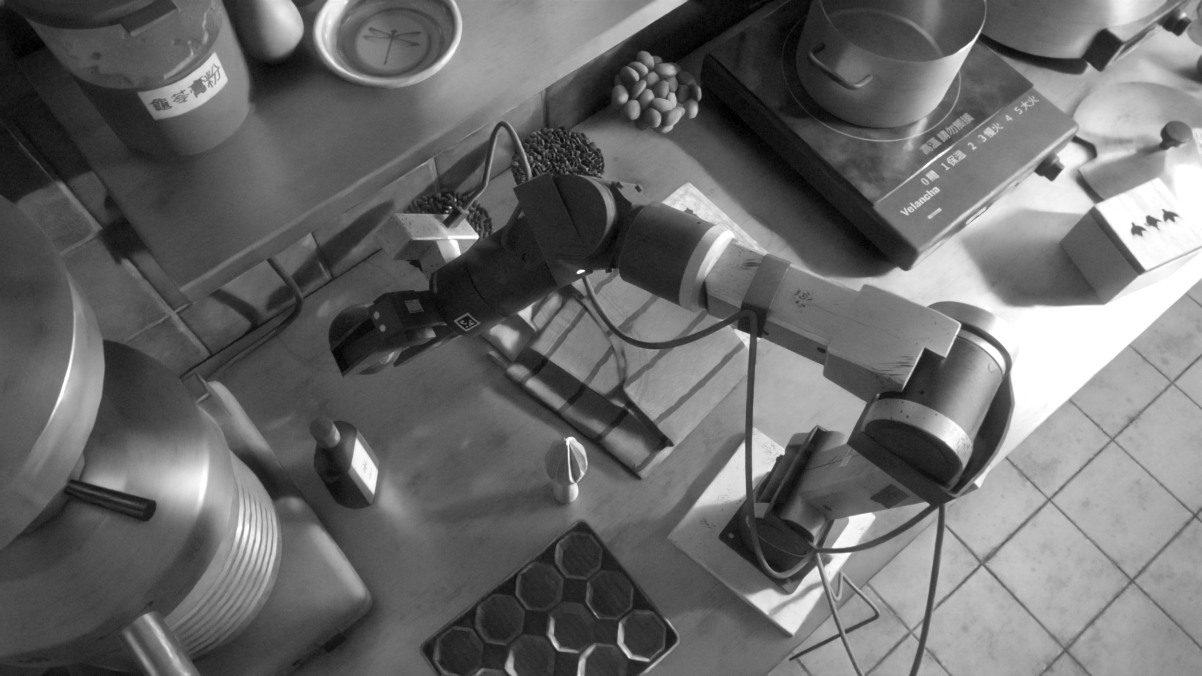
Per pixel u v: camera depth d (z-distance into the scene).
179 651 0.630
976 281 1.086
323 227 0.983
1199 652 1.733
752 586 0.920
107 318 0.870
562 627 0.907
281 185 0.585
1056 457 1.885
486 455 0.982
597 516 0.958
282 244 0.582
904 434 0.543
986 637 1.733
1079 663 1.718
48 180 0.713
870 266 1.091
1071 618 1.752
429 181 1.049
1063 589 1.774
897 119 1.082
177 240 0.566
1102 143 1.162
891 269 1.090
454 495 0.963
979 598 1.763
